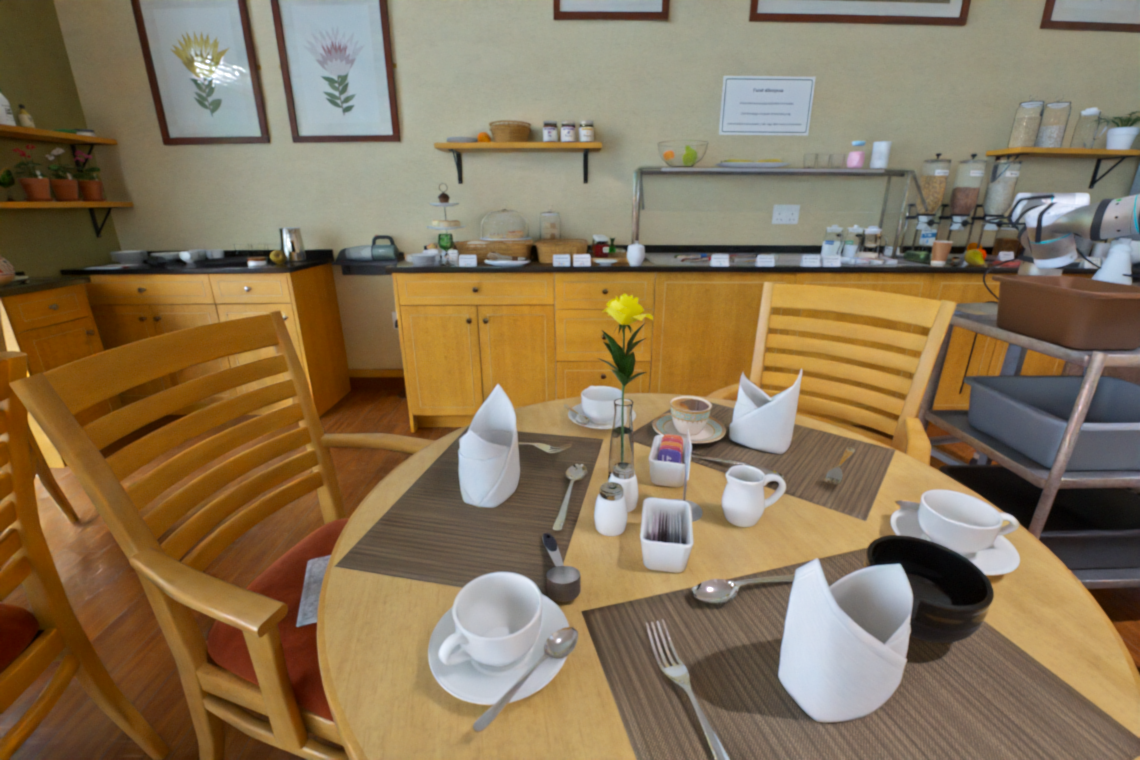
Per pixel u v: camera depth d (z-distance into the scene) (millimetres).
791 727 446
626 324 802
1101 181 2897
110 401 2548
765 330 1474
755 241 3007
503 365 2558
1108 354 1168
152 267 2573
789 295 1450
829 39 2649
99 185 2678
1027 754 419
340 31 2611
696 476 871
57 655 916
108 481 729
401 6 2585
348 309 3129
